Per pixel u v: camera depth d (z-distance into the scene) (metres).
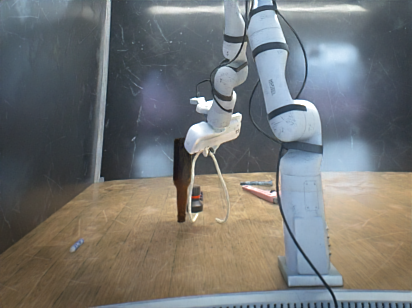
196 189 1.416
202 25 2.265
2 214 1.140
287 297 0.819
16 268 1.039
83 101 1.814
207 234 1.170
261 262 0.971
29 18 1.259
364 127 2.198
